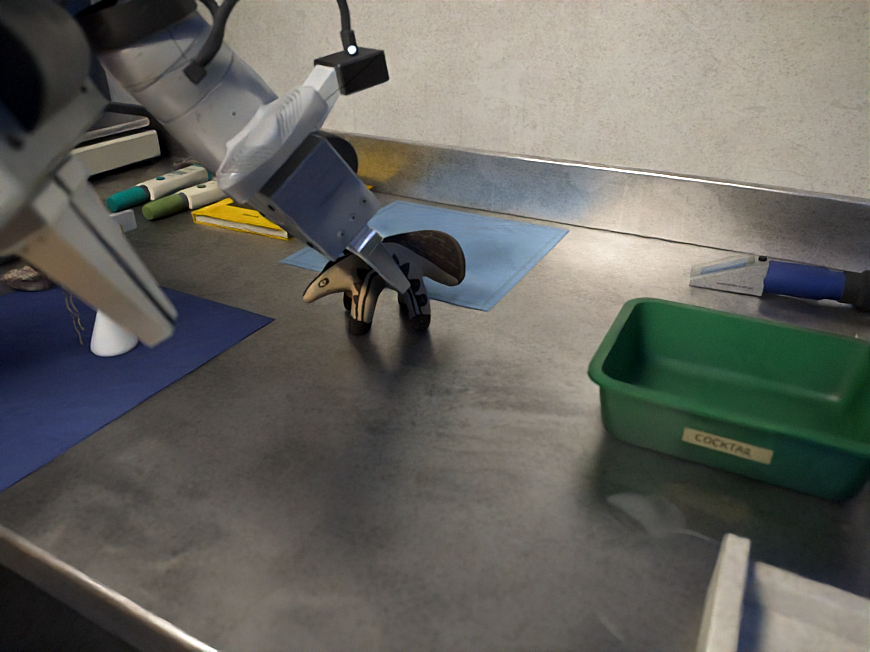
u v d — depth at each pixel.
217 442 0.465
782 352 0.507
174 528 0.394
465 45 0.935
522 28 0.888
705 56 0.800
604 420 0.464
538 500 0.415
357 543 0.384
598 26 0.843
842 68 0.740
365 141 0.957
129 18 0.384
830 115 0.765
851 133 0.762
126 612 0.348
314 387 0.526
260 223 0.821
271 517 0.402
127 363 0.556
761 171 0.825
